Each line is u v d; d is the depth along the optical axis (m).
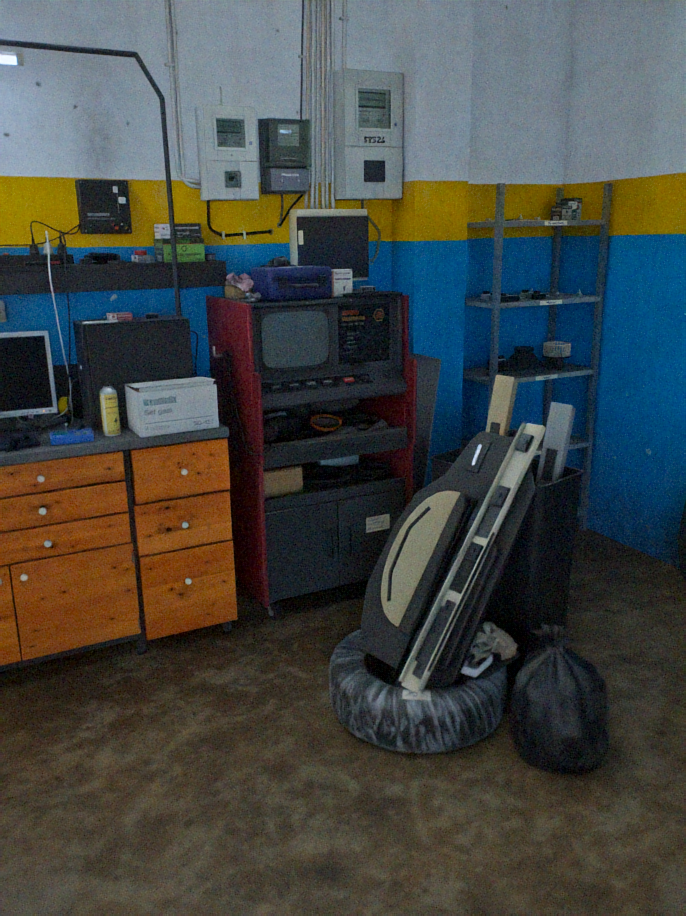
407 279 3.902
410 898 2.068
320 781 2.502
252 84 3.506
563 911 2.026
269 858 2.204
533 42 4.078
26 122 3.157
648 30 3.753
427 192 3.767
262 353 3.236
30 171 3.203
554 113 4.236
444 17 3.597
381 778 2.511
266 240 3.699
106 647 3.334
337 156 3.698
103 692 3.009
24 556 2.913
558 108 4.239
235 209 3.601
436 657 2.628
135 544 3.110
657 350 3.943
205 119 3.348
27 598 2.954
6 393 3.015
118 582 3.096
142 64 3.086
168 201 3.253
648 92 3.795
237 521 3.608
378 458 3.836
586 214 4.242
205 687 3.027
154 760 2.618
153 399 2.999
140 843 2.268
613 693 2.949
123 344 3.103
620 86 3.937
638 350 4.050
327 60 3.612
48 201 3.257
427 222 3.805
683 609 3.583
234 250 3.644
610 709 2.852
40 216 3.257
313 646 3.308
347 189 3.683
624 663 3.148
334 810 2.378
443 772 2.534
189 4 3.319
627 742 2.671
